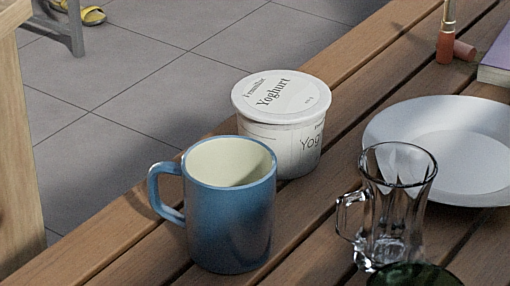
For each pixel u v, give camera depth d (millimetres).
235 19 2931
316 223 918
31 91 2577
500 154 998
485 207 932
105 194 2198
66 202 2173
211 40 2818
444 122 1039
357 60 1174
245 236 826
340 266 861
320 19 2931
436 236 895
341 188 957
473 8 1293
